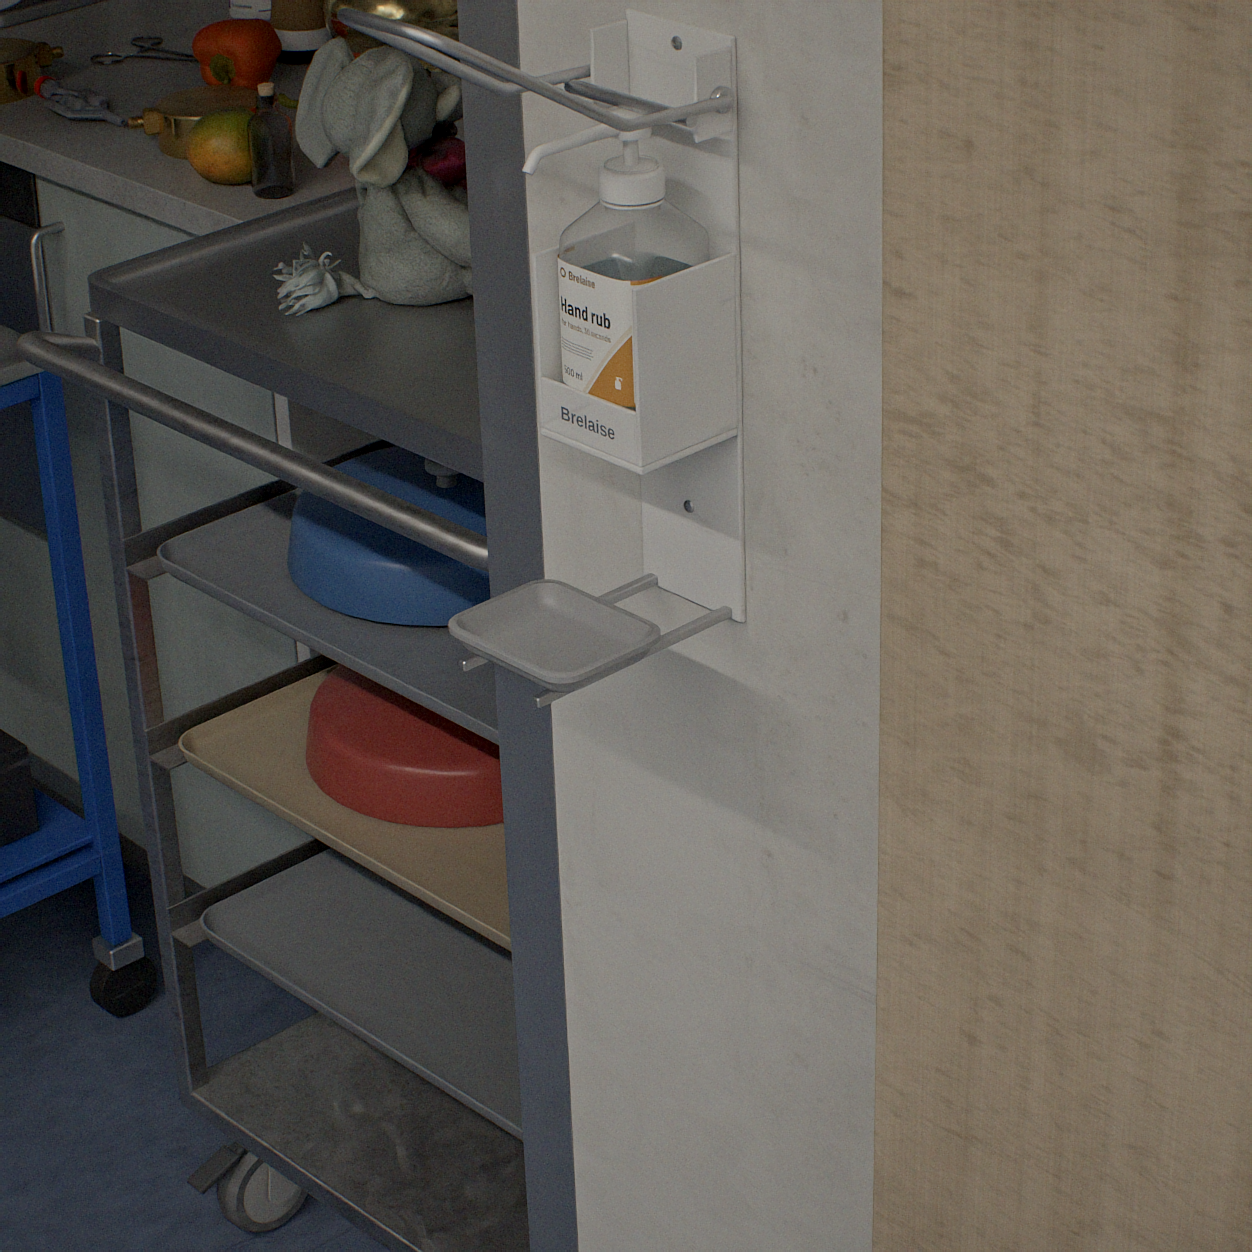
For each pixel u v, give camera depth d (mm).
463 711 2247
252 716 2615
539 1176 2055
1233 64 1216
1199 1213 1465
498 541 1837
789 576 1652
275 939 2635
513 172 1705
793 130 1531
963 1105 1572
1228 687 1336
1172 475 1318
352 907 2678
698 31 1551
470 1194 2591
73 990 3164
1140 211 1280
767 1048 1814
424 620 2360
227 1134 2710
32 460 3088
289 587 2440
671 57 1573
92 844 3028
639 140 1614
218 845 3080
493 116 1701
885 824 1542
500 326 1763
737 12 1531
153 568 2486
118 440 2443
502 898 2350
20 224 2947
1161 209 1271
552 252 1604
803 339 1579
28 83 2966
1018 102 1309
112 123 2883
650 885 1845
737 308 1604
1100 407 1336
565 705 1846
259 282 2393
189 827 3112
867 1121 1766
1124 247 1294
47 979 3184
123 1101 2985
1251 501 1290
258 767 2544
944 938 1538
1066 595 1391
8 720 3341
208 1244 2780
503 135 1701
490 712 2244
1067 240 1316
